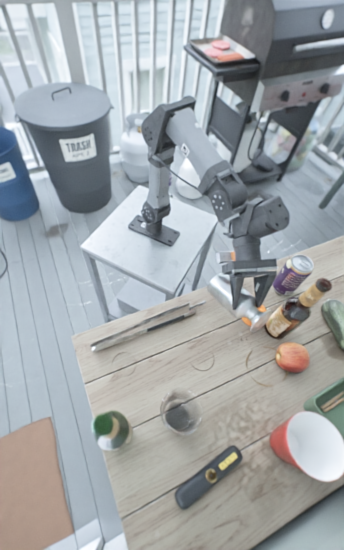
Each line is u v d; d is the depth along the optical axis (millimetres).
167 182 760
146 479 505
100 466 1124
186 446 537
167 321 664
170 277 857
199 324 687
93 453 1148
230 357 642
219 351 650
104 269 1685
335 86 1591
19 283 1600
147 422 558
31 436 1164
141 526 469
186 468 517
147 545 457
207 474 484
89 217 1931
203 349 651
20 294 1559
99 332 662
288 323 593
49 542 989
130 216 1001
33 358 1359
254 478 514
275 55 1335
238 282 550
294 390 607
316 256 832
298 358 581
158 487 499
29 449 1140
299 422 519
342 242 870
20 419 1206
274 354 651
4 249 1737
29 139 1877
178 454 529
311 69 1498
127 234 951
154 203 799
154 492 495
